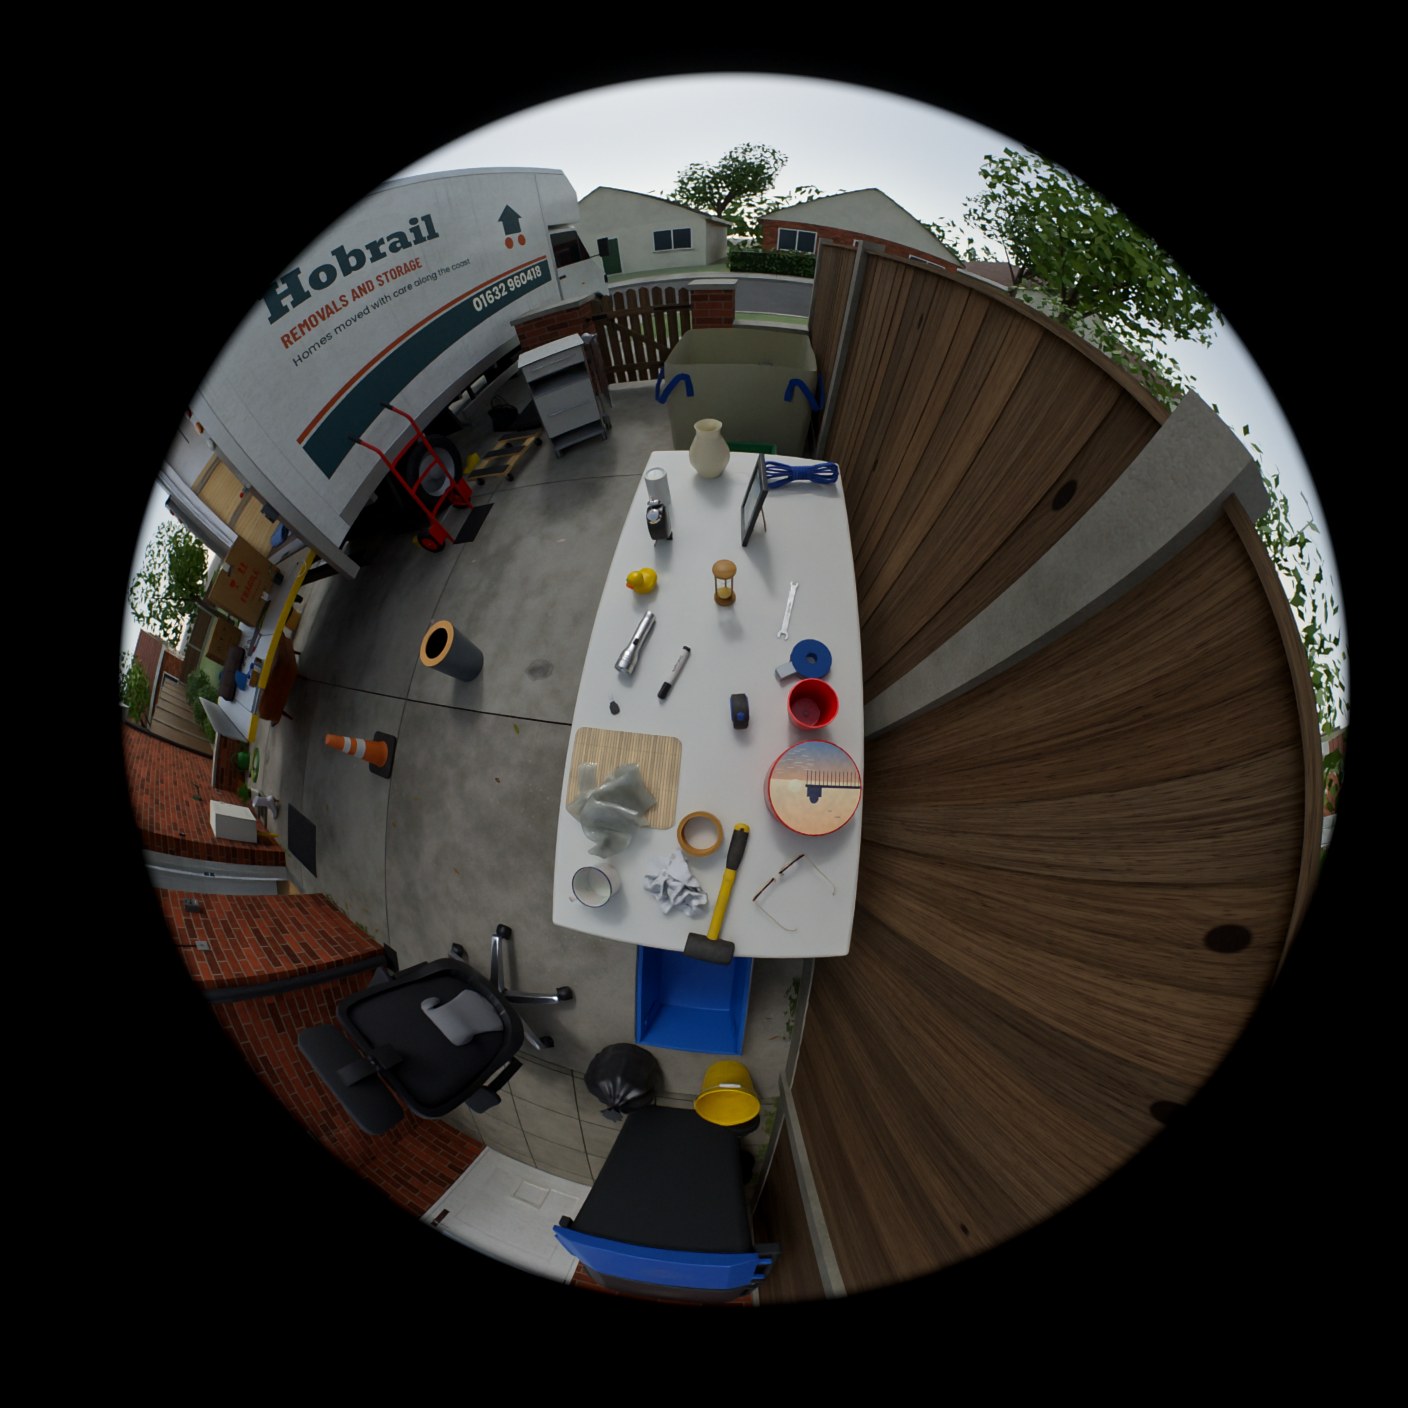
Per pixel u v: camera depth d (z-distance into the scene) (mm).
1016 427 315
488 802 1396
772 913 660
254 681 616
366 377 685
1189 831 97
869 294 691
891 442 798
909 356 576
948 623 586
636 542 944
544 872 1313
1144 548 148
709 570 913
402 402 1090
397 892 1180
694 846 705
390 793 1361
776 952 631
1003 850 363
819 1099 600
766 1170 615
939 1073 272
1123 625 205
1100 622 238
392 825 1305
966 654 483
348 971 643
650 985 1032
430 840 1307
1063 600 272
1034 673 355
